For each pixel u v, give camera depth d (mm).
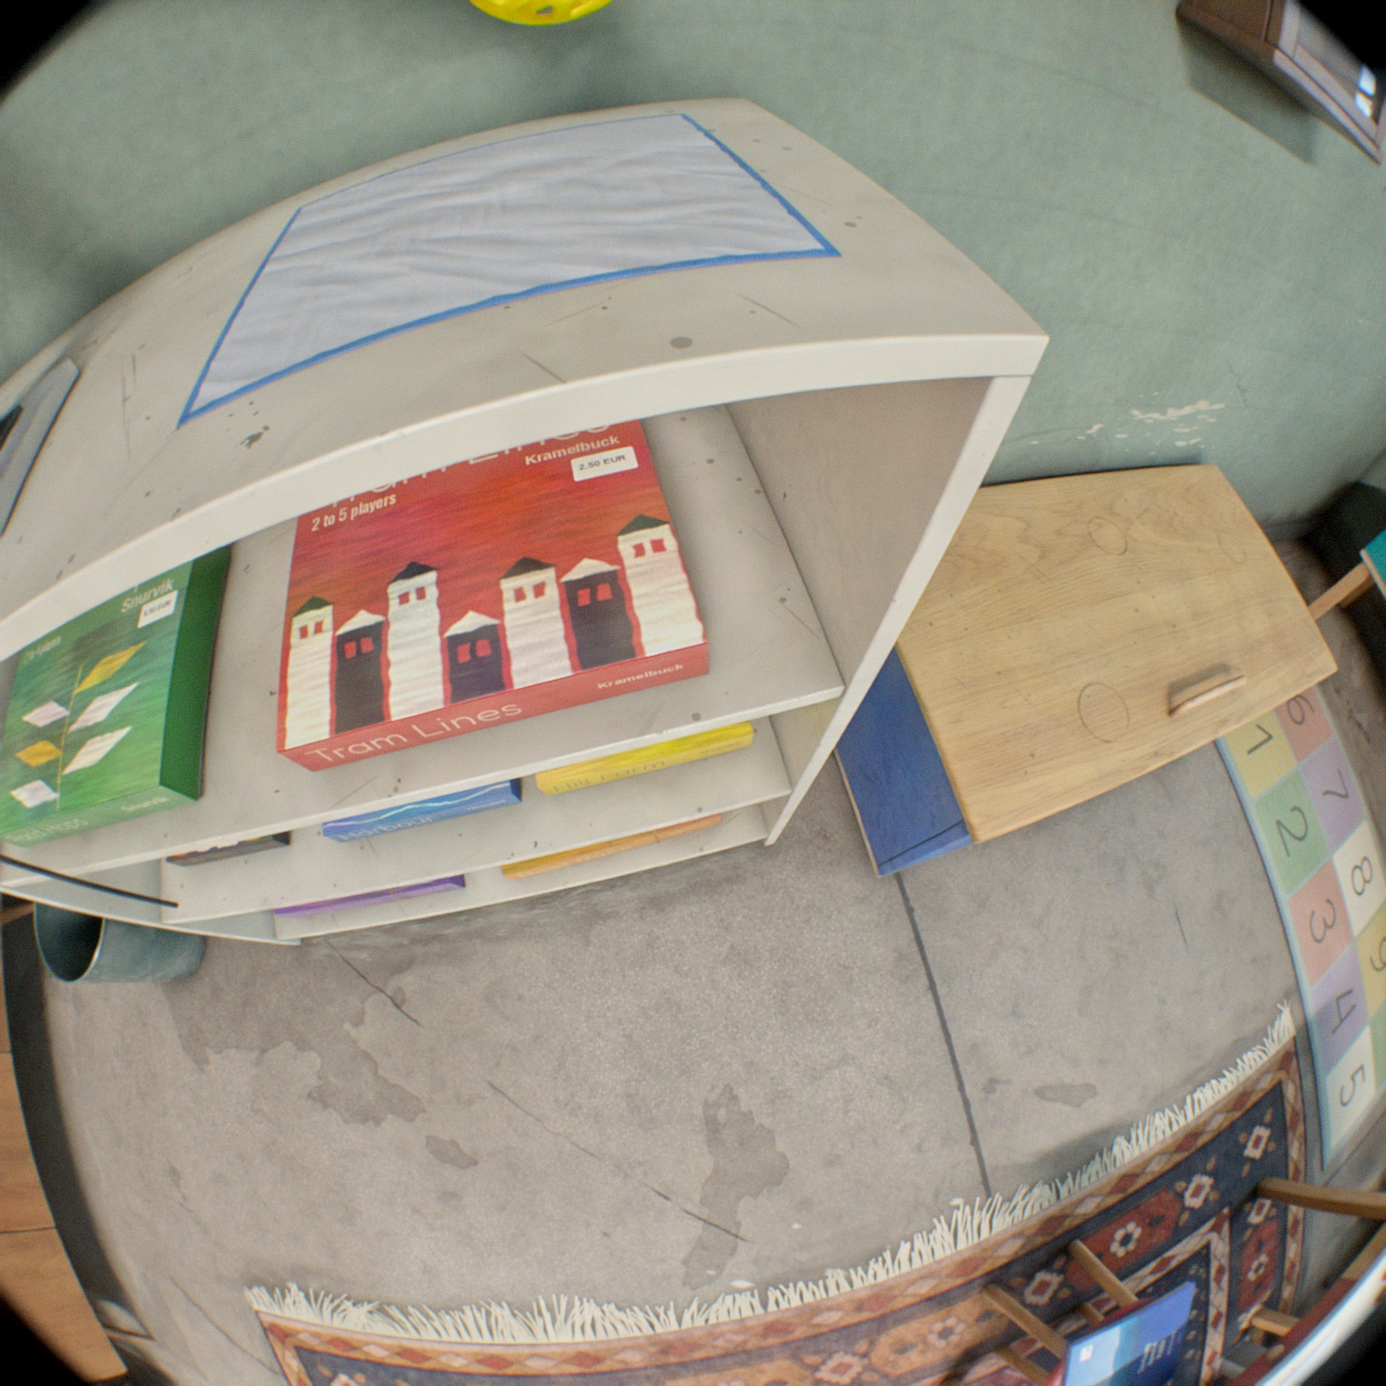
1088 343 562
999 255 445
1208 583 690
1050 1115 777
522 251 180
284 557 478
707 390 158
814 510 387
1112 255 442
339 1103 805
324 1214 707
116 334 209
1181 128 282
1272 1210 573
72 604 138
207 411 155
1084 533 721
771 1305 663
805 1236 722
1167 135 295
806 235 180
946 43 251
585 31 229
